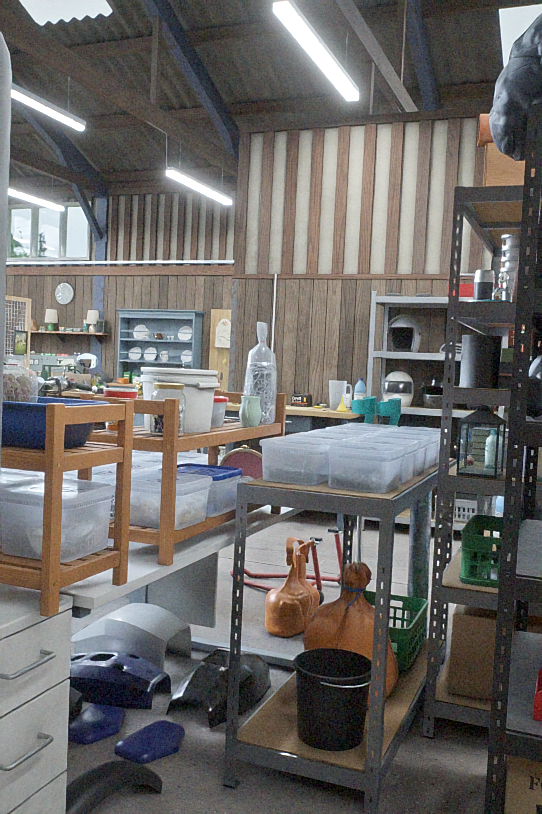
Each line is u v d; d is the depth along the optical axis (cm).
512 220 296.3
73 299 1202.7
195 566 326.4
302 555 362.5
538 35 162.7
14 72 987.7
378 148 621.0
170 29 821.5
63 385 460.7
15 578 151.2
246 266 666.3
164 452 188.5
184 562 198.3
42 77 989.3
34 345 1232.9
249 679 276.5
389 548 203.2
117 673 273.9
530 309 161.5
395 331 600.3
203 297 1120.3
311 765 213.4
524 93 162.4
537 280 165.0
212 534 226.3
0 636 141.6
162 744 239.8
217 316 1110.5
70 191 1198.4
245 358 665.5
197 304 1124.2
